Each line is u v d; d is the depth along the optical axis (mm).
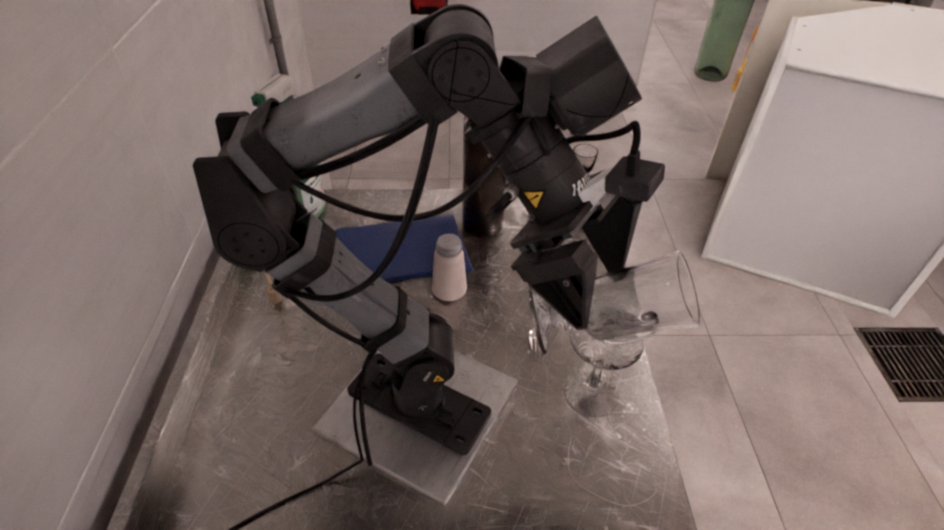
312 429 782
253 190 545
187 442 768
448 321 918
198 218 955
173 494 718
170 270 861
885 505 1600
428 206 1120
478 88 441
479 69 431
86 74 668
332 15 2758
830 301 2134
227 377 840
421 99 443
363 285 493
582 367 857
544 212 506
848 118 1757
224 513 702
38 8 589
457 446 744
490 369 841
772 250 2147
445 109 448
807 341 2002
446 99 447
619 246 572
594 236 583
